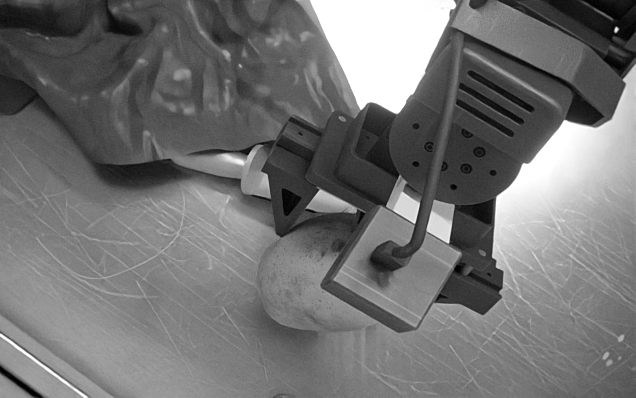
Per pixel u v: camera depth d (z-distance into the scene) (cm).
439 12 75.6
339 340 69.4
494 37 37.8
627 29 45.4
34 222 69.5
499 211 72.4
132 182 70.7
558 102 37.1
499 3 37.9
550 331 70.7
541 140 37.8
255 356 68.7
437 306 70.5
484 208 51.1
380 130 53.1
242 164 68.8
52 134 71.1
